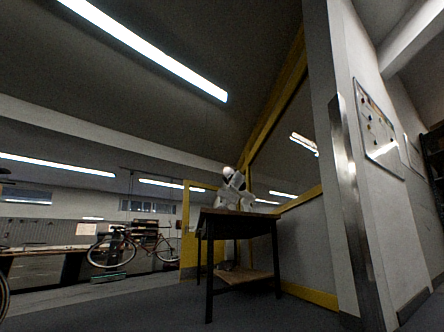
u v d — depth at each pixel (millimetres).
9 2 1242
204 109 1927
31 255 3507
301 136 2632
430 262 1337
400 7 1311
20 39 1401
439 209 2044
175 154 2555
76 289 3036
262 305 1119
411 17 1312
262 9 1230
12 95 1796
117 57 1463
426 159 2171
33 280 3468
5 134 2683
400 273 892
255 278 1183
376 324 627
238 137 2400
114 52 1434
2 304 1033
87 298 2061
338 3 1056
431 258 1386
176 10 1221
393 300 764
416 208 1440
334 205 820
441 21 1224
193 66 1521
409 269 996
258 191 4847
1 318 1013
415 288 986
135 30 1313
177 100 1813
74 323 1204
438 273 1416
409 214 1262
